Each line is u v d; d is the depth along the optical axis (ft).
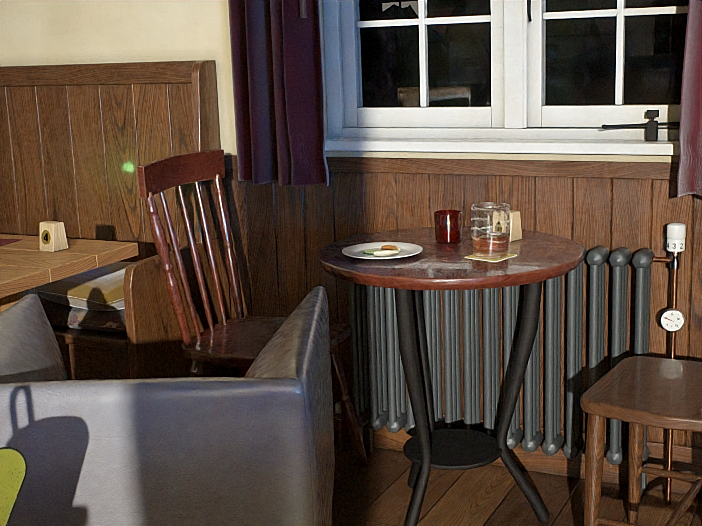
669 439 9.061
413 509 8.420
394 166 9.978
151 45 10.980
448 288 7.486
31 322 7.165
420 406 8.287
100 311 10.238
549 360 9.270
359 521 9.070
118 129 11.215
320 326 6.696
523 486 8.823
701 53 8.280
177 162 9.531
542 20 9.429
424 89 10.065
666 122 8.979
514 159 9.467
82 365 10.142
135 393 5.475
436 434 9.147
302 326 6.524
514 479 8.853
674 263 8.713
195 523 5.569
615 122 9.289
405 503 9.391
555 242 8.609
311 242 10.603
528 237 8.868
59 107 11.515
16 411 5.497
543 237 8.844
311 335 6.330
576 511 9.110
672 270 8.763
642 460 9.093
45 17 11.533
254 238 10.899
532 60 9.507
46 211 11.911
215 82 10.630
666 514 8.991
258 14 9.975
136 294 9.671
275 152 10.410
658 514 8.997
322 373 6.368
